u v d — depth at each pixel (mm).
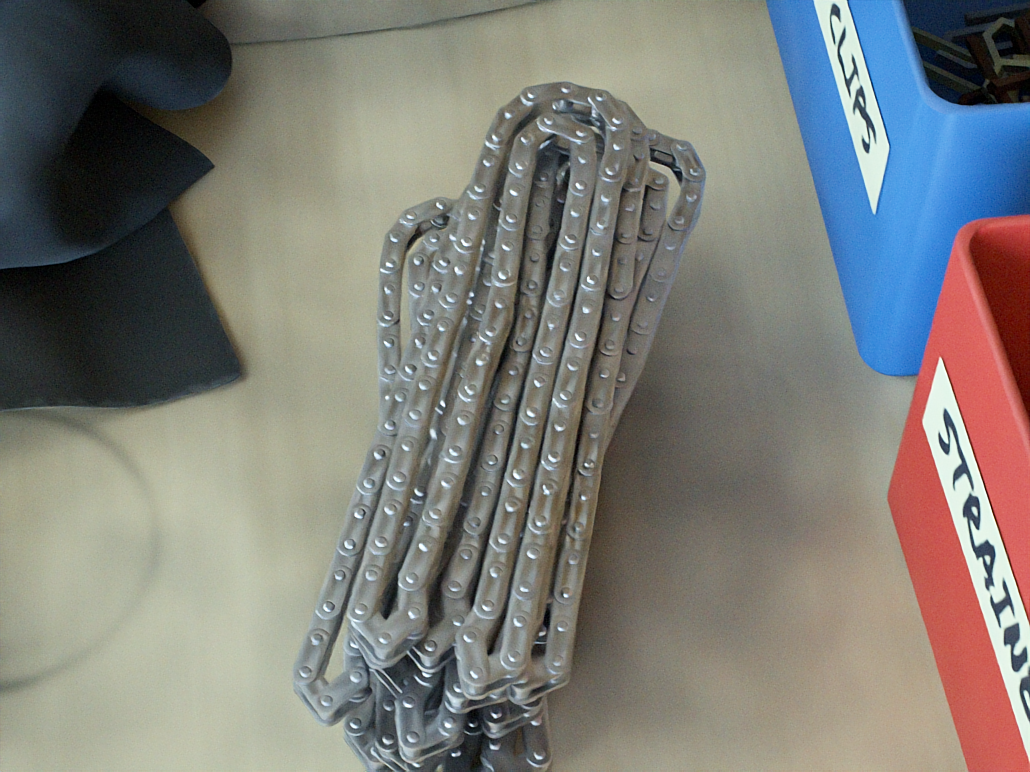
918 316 559
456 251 523
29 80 556
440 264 551
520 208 531
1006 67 602
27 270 571
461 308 514
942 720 526
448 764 505
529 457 492
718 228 604
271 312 581
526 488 488
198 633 528
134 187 589
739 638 535
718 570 545
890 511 557
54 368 555
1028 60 600
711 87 633
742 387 576
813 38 598
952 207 530
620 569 544
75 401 551
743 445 566
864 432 570
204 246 591
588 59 636
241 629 529
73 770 507
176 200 599
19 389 547
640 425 567
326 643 492
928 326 563
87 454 553
